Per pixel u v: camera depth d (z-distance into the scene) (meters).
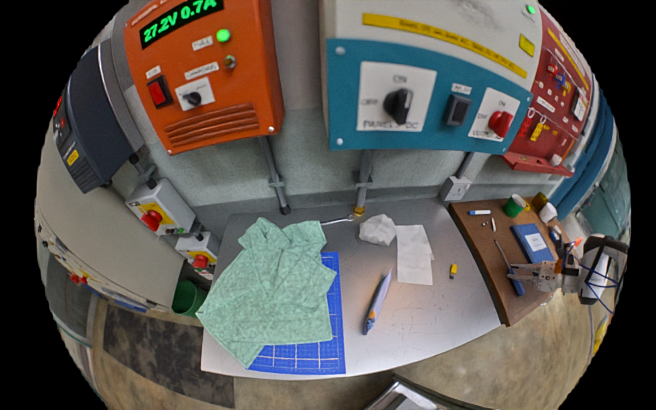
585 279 0.137
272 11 0.177
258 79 0.199
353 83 0.178
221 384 0.764
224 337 0.320
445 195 0.561
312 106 0.336
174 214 0.432
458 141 0.248
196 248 0.576
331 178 0.500
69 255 0.150
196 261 0.604
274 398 0.756
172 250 0.682
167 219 0.425
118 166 0.225
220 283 0.387
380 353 0.311
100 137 0.158
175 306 0.888
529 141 0.392
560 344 0.572
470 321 0.330
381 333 0.339
